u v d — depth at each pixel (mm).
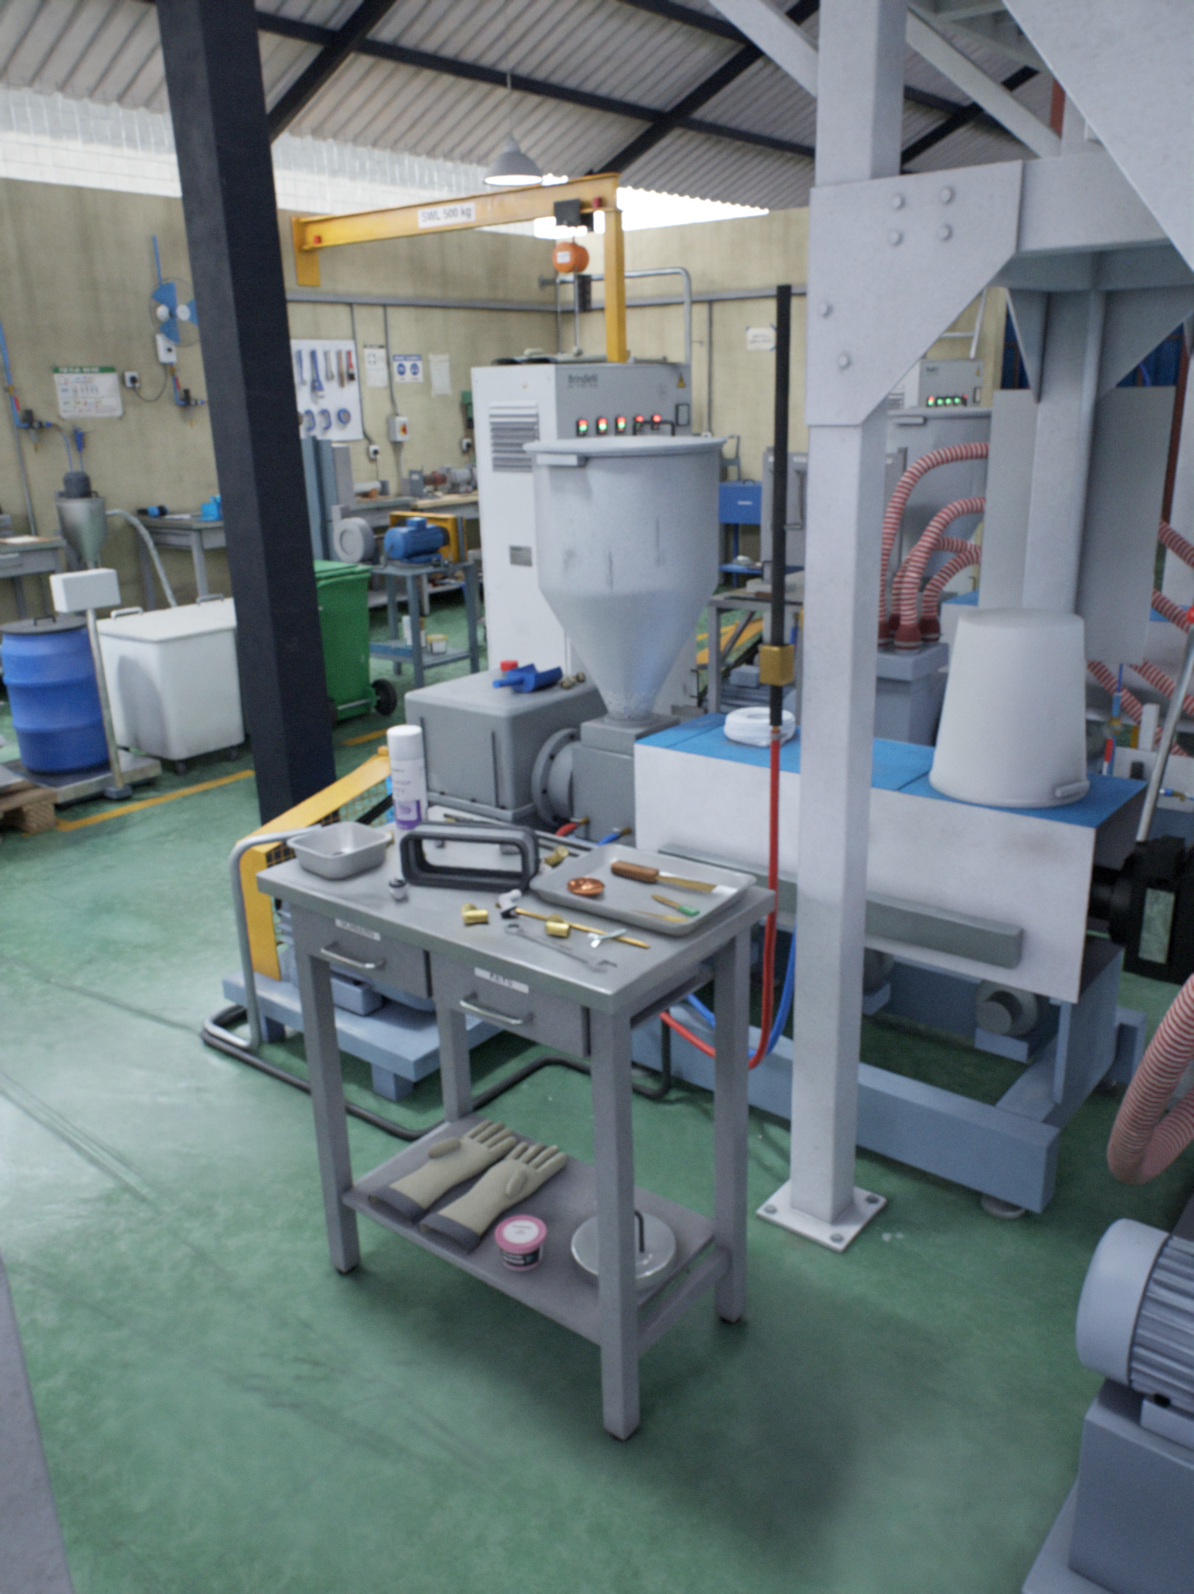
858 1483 1994
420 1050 3001
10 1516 880
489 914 2016
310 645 4208
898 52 1938
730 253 9854
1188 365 12117
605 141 10690
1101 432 2946
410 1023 3129
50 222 7460
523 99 9595
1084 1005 2643
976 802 2579
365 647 6592
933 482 4700
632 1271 1989
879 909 2727
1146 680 4104
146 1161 2876
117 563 8172
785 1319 2340
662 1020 2956
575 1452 2064
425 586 9513
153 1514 1976
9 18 6830
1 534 7361
